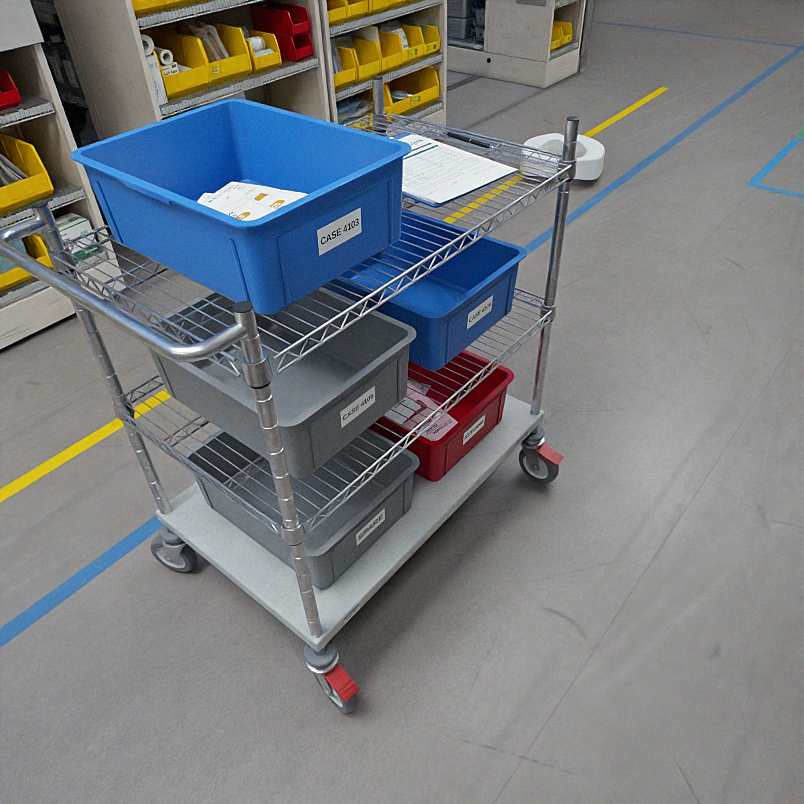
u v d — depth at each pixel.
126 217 1.046
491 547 1.750
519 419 1.764
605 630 1.561
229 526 1.527
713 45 5.342
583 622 1.579
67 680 1.514
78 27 2.577
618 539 1.755
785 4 6.341
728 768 1.329
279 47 3.009
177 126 1.151
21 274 2.431
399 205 1.055
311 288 0.978
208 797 1.321
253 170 1.273
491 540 1.767
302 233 0.912
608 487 1.891
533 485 1.906
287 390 1.347
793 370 2.252
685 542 1.741
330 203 0.929
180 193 1.201
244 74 2.841
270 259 0.887
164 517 1.554
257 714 1.442
